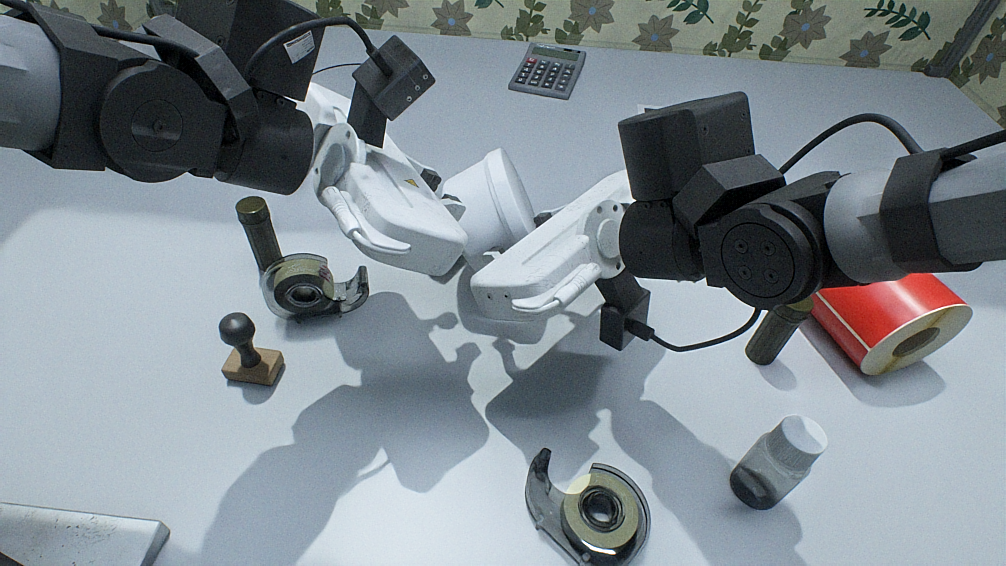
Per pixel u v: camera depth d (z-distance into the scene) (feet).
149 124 0.844
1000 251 0.673
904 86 3.194
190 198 2.200
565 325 1.805
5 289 1.821
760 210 0.896
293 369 1.642
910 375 1.715
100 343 1.682
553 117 2.777
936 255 0.723
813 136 2.743
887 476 1.474
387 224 1.106
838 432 1.563
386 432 1.508
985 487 1.462
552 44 3.426
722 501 1.408
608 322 1.460
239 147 1.050
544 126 2.710
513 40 3.681
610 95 2.971
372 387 1.608
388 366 1.663
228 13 0.932
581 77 3.113
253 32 0.970
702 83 3.119
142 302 1.805
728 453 1.503
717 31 3.292
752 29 3.264
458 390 1.612
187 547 1.281
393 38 1.213
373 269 1.955
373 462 1.445
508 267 1.326
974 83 3.098
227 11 0.932
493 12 3.339
